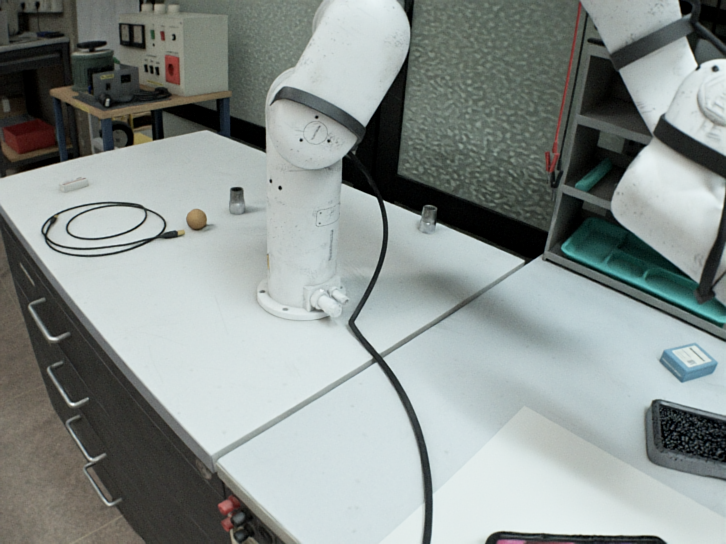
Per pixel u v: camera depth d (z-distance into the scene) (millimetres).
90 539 1099
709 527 436
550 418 576
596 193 831
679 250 356
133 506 1005
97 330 655
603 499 475
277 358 639
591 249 904
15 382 1519
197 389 580
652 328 748
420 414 573
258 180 1151
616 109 818
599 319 761
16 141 2885
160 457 685
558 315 764
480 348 684
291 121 525
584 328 738
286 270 692
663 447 510
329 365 635
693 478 495
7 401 1442
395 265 861
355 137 553
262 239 908
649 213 362
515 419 572
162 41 1513
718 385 633
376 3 485
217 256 846
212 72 1547
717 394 617
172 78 1522
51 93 1613
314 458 510
